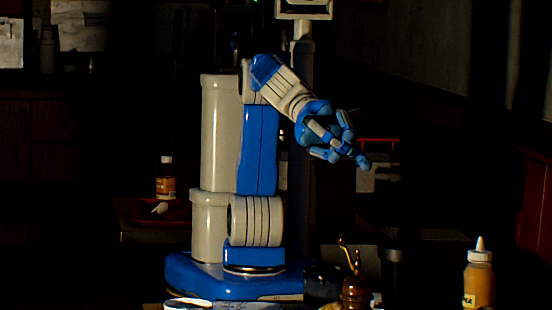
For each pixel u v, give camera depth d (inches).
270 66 109.74
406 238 107.65
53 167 277.92
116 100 277.95
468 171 187.50
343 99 274.89
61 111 277.11
